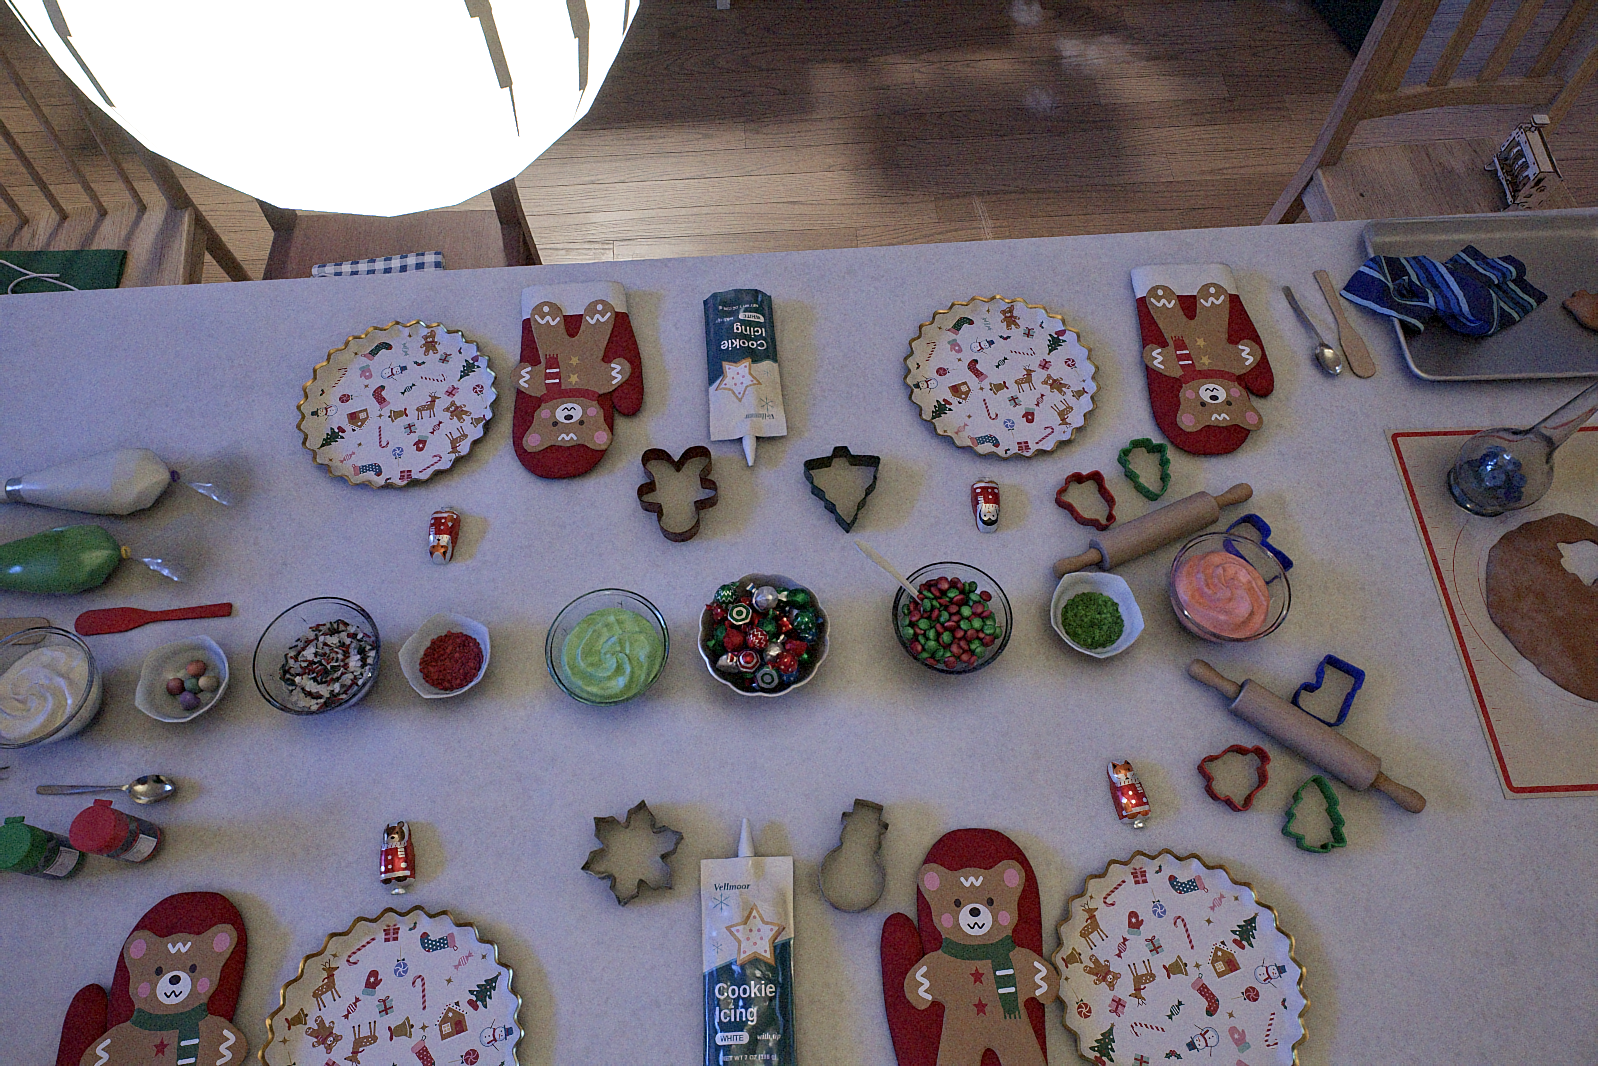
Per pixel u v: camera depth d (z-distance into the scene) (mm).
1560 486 1177
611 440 1178
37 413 1214
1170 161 2408
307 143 120
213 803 1022
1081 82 2517
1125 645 1062
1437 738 1054
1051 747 1049
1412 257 1310
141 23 109
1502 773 1037
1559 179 1676
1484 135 2446
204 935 949
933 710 1065
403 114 120
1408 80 2523
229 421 1210
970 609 1044
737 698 1069
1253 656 1091
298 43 110
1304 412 1220
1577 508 1165
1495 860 1003
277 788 1028
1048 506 1166
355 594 1117
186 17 108
